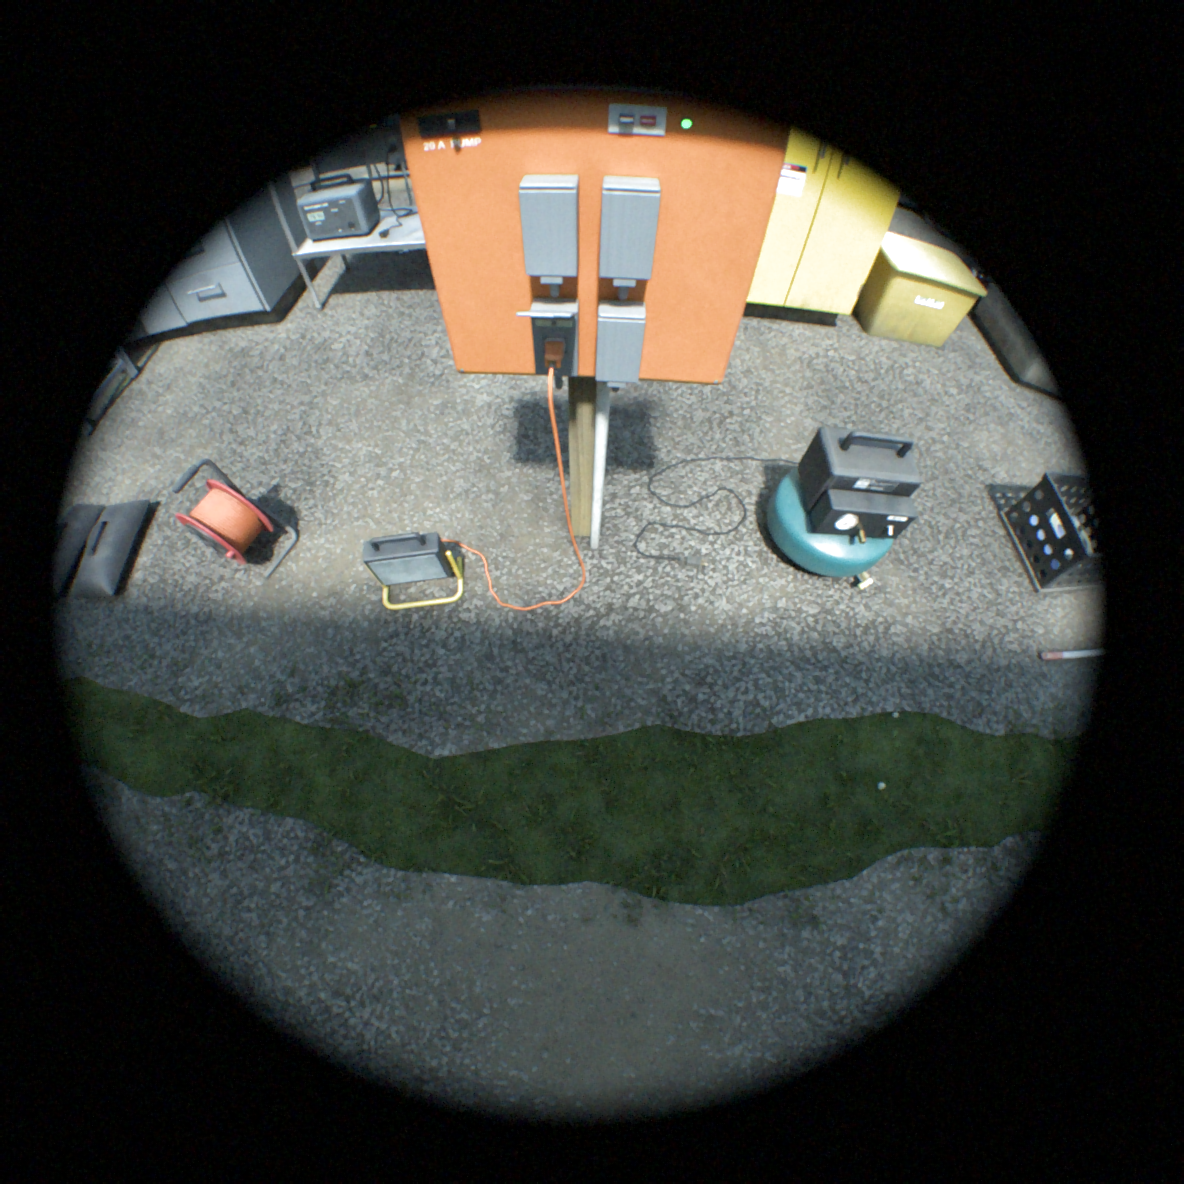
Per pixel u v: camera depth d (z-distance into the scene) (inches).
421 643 49.80
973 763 43.56
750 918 38.13
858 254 62.01
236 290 68.59
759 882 39.52
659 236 23.46
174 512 58.34
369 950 36.87
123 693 46.89
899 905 37.94
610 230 21.66
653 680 47.92
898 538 55.88
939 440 63.98
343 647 49.58
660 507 57.82
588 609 51.56
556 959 36.89
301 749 44.76
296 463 61.66
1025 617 50.90
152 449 64.23
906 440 41.40
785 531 49.89
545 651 49.36
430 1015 34.65
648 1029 34.29
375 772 43.91
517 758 44.58
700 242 23.52
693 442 62.75
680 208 21.98
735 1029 34.03
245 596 52.41
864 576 51.14
